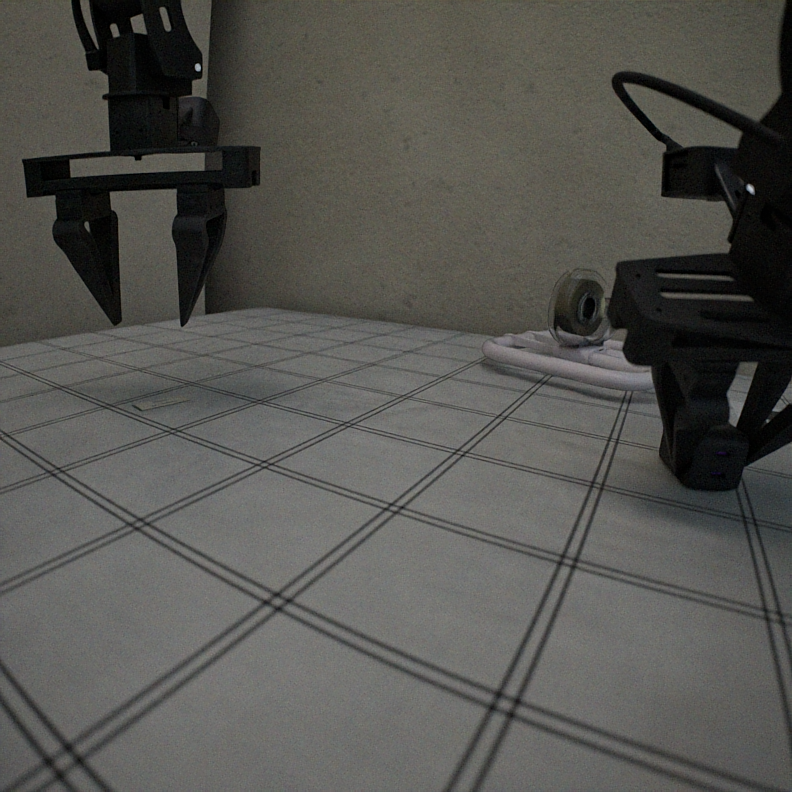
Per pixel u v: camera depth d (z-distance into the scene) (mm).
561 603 161
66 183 272
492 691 125
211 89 913
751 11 469
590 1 558
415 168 742
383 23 710
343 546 193
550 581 174
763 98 489
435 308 777
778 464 277
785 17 104
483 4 628
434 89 697
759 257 181
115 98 258
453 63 673
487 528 209
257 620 150
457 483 251
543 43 604
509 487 247
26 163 265
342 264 845
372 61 735
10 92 548
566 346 487
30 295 636
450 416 351
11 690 110
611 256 629
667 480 256
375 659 137
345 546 193
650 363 190
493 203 695
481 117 673
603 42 565
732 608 153
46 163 273
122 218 712
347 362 499
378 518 215
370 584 171
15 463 241
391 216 780
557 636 146
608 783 96
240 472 252
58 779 90
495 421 344
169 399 360
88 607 146
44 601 146
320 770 101
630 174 593
